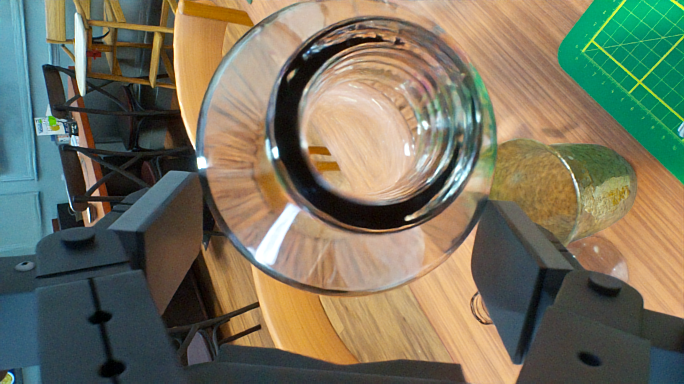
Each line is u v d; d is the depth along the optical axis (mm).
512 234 102
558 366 53
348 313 2081
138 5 3208
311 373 58
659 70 338
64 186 4128
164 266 100
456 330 532
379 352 1924
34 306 75
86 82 2933
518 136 440
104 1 2955
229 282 3261
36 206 4158
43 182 3997
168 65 3318
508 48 439
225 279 3320
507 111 447
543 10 407
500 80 450
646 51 343
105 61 3412
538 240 99
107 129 3868
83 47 2615
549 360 54
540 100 418
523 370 52
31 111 3428
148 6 3215
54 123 3136
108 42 2993
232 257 3162
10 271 79
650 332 79
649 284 362
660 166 347
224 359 60
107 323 53
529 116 429
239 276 3096
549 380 51
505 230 106
